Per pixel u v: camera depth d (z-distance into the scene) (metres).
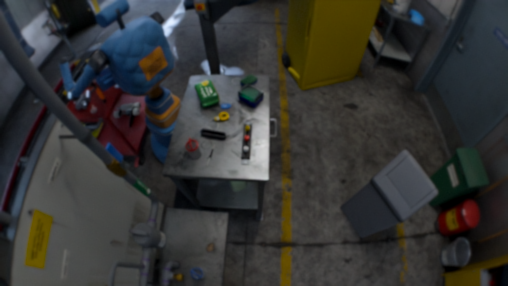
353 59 2.241
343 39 1.947
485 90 1.316
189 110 1.222
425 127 2.195
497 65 1.056
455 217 1.354
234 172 1.023
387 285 1.407
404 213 1.072
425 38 2.079
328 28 1.788
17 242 0.275
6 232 1.554
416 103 2.394
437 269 1.390
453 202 1.698
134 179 0.663
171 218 1.183
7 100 2.552
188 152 1.083
